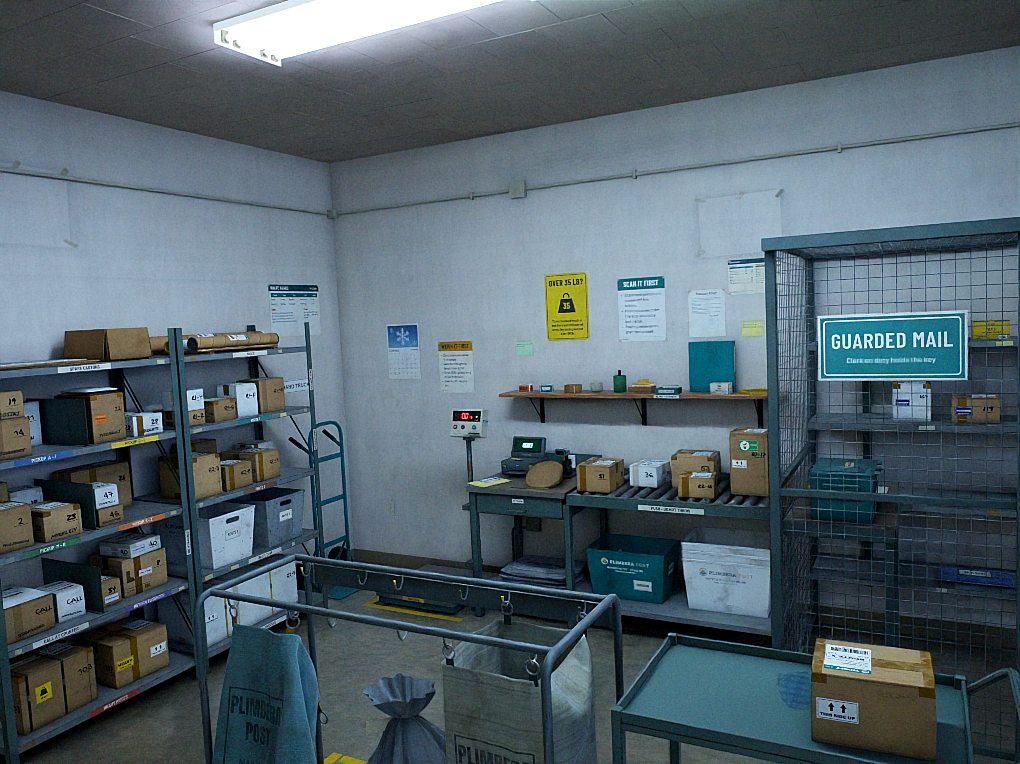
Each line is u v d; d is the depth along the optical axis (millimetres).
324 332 5790
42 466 3923
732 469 4217
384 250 5680
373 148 5415
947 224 2825
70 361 3597
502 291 5259
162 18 2988
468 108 4499
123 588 3877
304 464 5595
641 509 4265
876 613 4340
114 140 4284
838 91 4195
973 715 3407
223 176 4957
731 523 4679
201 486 4227
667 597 4518
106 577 3850
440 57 3597
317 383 5720
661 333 4773
